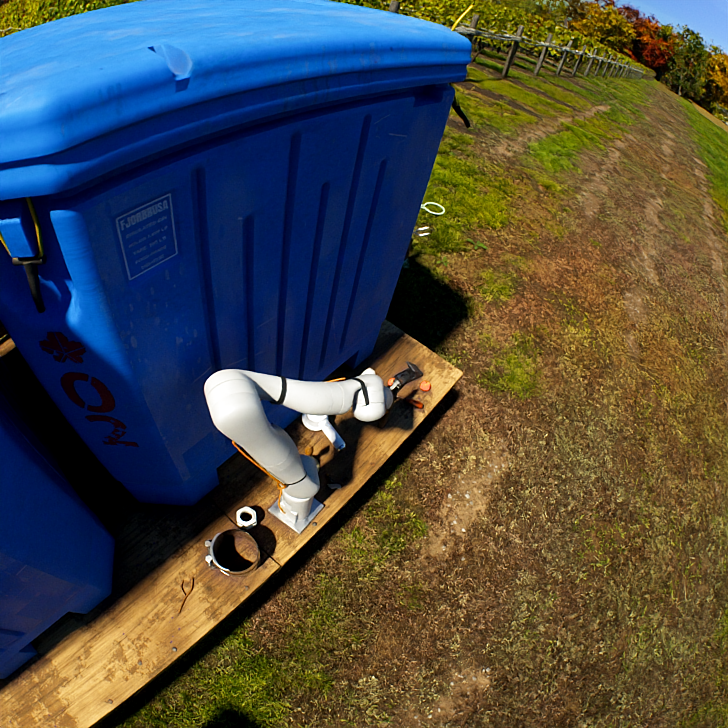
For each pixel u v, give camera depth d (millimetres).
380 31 633
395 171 975
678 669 1372
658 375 2827
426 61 739
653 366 2879
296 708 1280
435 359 1823
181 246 611
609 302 3308
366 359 1770
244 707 1247
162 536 1185
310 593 1637
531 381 2582
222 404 708
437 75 804
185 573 1124
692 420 2565
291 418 1480
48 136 330
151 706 1160
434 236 3409
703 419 2583
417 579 1727
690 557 1847
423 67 756
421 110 881
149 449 897
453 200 3898
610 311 3215
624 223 4460
